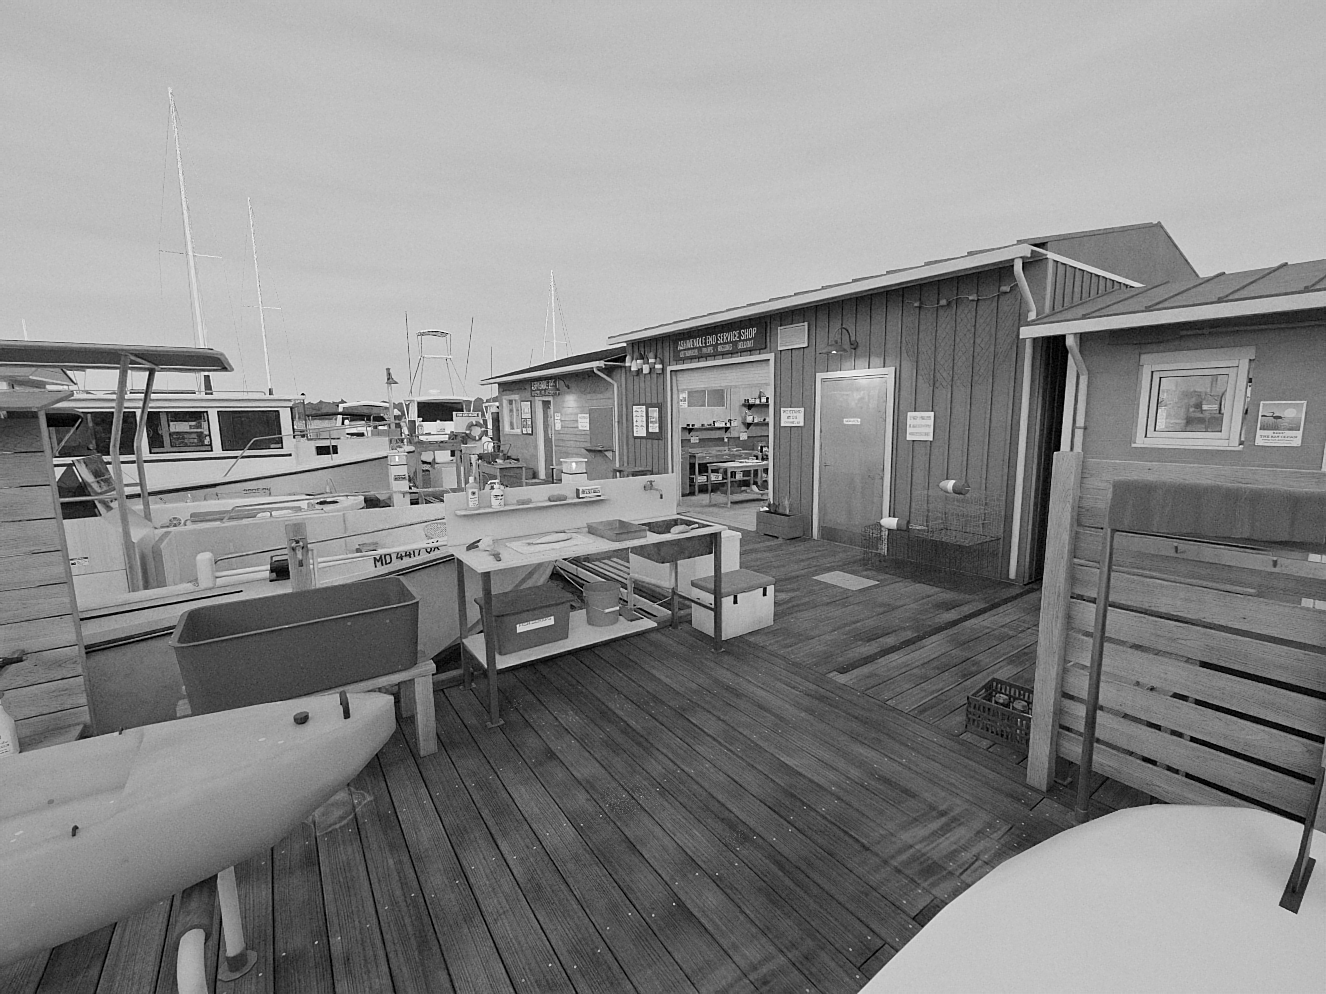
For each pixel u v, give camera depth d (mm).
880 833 2265
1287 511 1745
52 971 1743
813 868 2097
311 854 2196
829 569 6031
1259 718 2007
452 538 3405
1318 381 3784
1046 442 5440
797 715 3151
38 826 1283
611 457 11643
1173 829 1271
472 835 2284
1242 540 1964
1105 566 2149
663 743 2901
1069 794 2479
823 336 7068
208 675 2288
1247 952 975
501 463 9417
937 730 2986
